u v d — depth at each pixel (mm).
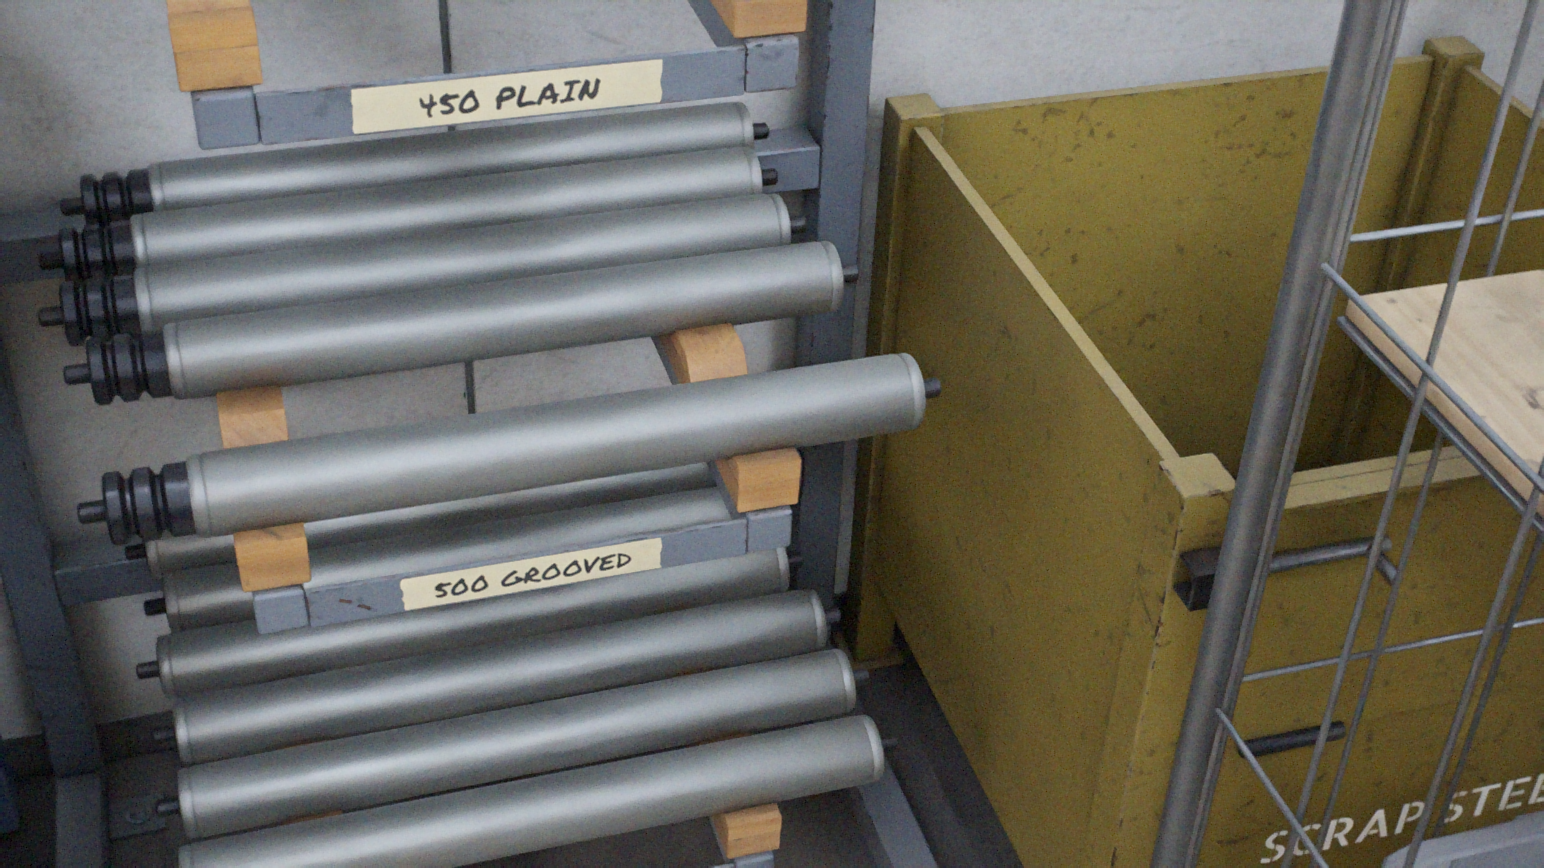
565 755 1400
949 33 1632
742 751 1379
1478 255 1751
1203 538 1222
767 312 1313
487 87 979
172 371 1207
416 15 1485
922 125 1605
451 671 1437
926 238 1610
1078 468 1377
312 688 1415
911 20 1614
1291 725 1373
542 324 1266
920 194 1609
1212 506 1208
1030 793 1565
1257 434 1102
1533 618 1293
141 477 1100
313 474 1114
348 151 1410
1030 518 1478
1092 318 1803
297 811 1355
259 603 1128
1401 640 1353
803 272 1310
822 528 1844
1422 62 1741
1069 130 1671
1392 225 1846
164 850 1739
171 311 1263
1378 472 1241
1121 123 1683
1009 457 1502
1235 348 1879
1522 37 847
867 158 1681
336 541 1590
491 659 1447
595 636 1470
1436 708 1422
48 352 1560
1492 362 992
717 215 1358
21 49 1412
